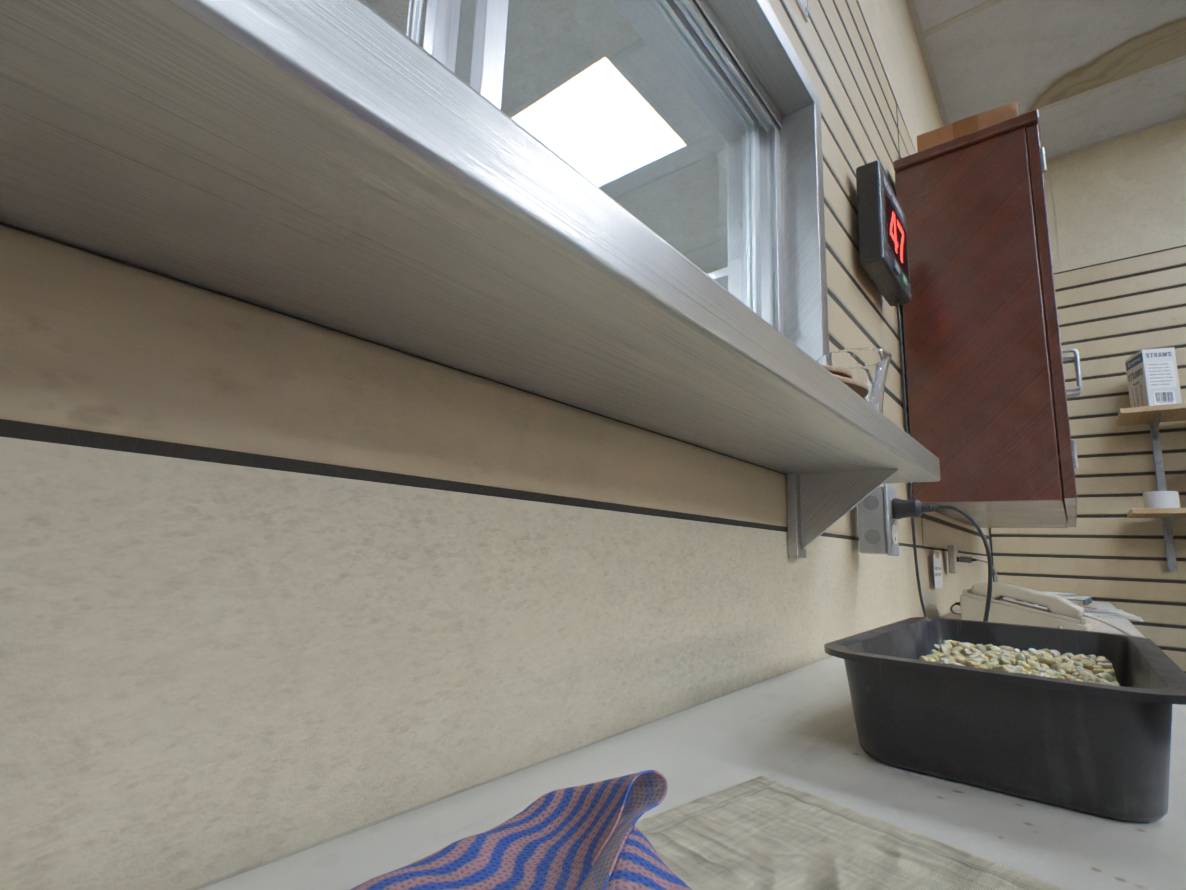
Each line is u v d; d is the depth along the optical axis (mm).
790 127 890
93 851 192
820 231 840
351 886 205
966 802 296
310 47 126
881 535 842
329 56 129
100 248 203
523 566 351
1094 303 2249
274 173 158
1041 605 1161
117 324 208
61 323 196
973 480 1132
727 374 320
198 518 222
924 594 1263
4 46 119
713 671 520
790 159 881
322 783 250
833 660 693
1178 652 1964
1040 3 1746
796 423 431
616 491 430
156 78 126
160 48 119
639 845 188
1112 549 2108
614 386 351
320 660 254
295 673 245
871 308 1096
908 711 335
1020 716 302
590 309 240
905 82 1621
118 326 208
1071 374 2261
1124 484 2115
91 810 192
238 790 225
